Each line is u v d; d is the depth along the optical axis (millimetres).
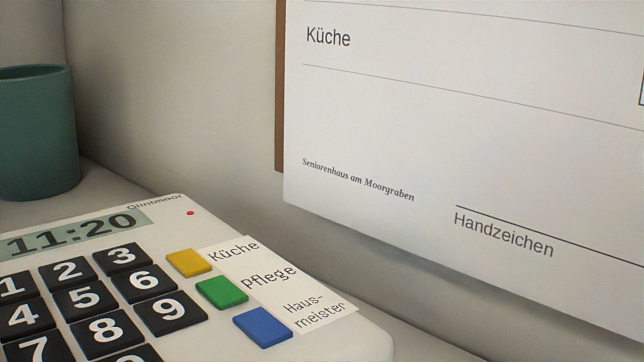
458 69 216
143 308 213
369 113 252
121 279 233
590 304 198
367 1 238
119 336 194
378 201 260
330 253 309
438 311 265
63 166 416
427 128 232
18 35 464
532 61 194
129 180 461
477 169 220
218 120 352
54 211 388
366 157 259
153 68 393
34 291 218
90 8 446
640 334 186
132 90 423
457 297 256
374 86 246
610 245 188
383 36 236
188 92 368
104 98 461
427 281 266
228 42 327
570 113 188
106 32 434
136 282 231
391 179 252
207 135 364
